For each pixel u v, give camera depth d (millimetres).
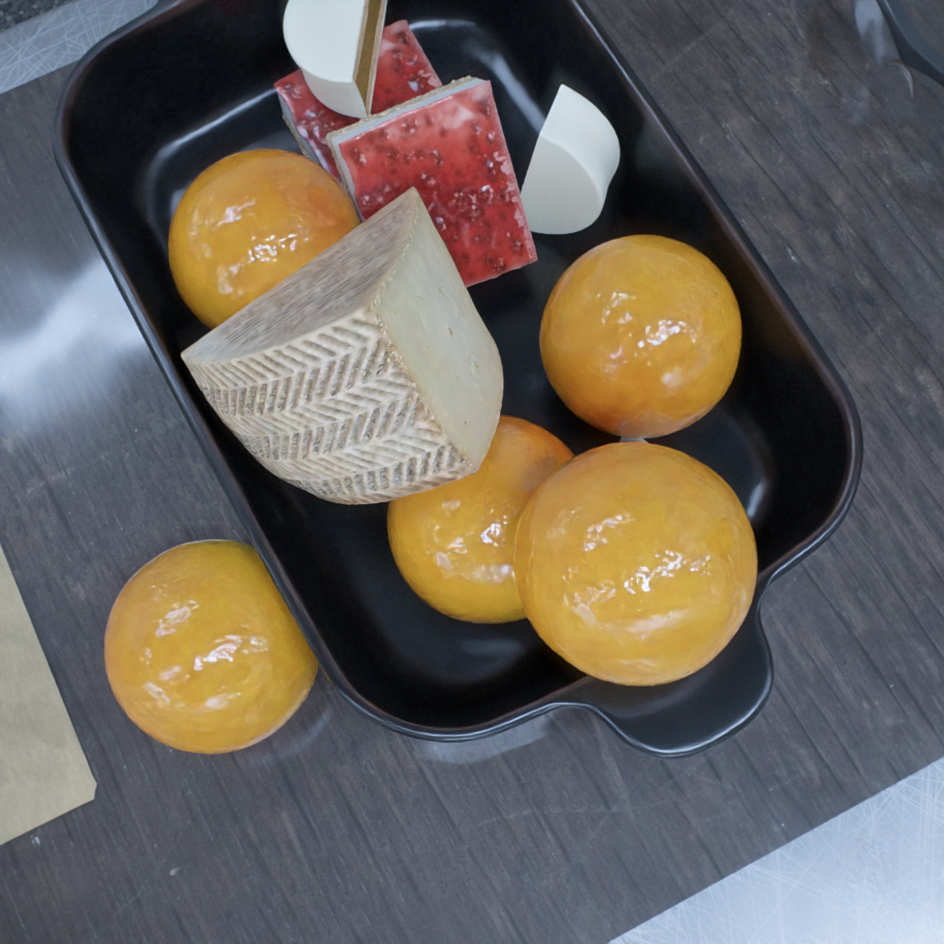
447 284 440
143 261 506
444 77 558
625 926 467
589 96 515
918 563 503
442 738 417
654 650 370
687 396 455
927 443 517
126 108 519
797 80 565
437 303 419
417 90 524
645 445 392
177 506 514
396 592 494
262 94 554
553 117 475
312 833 478
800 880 472
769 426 500
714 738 413
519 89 554
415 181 483
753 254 463
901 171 552
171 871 475
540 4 516
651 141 488
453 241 496
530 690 459
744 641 423
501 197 495
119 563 508
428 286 417
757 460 505
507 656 487
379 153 474
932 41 570
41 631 500
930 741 484
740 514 383
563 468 393
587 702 419
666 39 572
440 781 482
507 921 468
